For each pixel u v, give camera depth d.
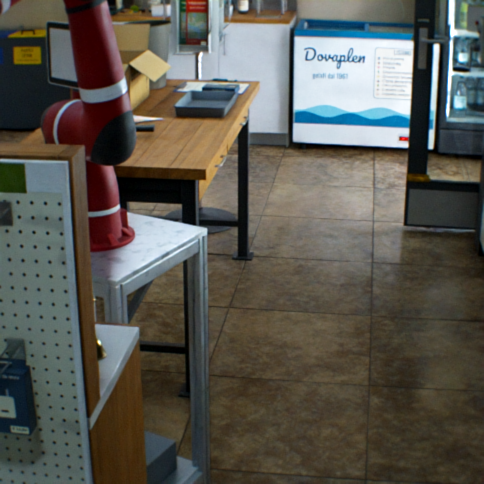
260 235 4.994
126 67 3.733
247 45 6.415
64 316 1.553
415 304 4.178
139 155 3.219
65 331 1.563
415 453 3.061
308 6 6.797
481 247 4.701
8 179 1.476
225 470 2.984
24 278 1.538
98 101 2.026
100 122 2.052
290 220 5.216
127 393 1.942
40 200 1.482
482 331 3.916
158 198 3.224
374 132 6.444
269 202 5.507
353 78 6.326
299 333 3.911
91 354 1.660
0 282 1.547
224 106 3.913
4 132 7.102
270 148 6.628
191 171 3.076
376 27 6.705
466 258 4.696
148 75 3.776
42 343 1.579
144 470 2.135
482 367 3.617
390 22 6.755
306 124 6.491
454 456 3.037
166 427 3.221
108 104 2.032
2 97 7.043
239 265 4.604
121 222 2.401
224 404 3.371
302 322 4.009
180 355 3.724
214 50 4.752
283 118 6.569
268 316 4.064
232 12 6.479
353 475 2.948
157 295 4.265
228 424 3.243
